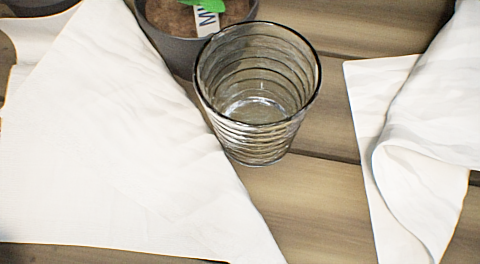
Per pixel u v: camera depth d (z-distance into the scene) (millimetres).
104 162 436
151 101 457
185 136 451
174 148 448
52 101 441
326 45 508
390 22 519
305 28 516
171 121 455
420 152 418
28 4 447
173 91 466
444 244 412
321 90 487
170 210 435
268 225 434
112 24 474
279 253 411
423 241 404
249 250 410
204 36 440
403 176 440
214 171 435
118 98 449
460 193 431
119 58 467
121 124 444
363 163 454
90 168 432
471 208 438
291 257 423
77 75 454
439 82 460
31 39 501
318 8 526
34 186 431
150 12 452
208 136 451
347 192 445
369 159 454
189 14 451
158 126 452
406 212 421
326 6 527
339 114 476
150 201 439
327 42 509
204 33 438
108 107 443
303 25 518
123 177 440
